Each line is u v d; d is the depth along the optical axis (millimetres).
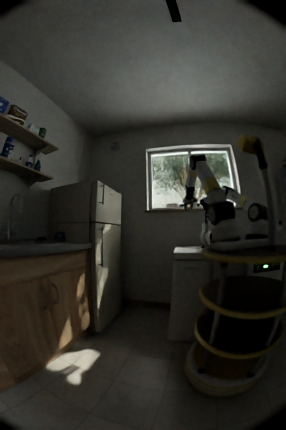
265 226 649
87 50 714
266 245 620
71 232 1284
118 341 1045
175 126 1883
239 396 238
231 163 1697
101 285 1239
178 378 568
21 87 831
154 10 300
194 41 576
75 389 435
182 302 1026
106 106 1555
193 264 1039
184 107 1525
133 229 1924
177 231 1755
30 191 1222
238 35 322
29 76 817
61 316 795
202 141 1749
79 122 1820
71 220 1296
